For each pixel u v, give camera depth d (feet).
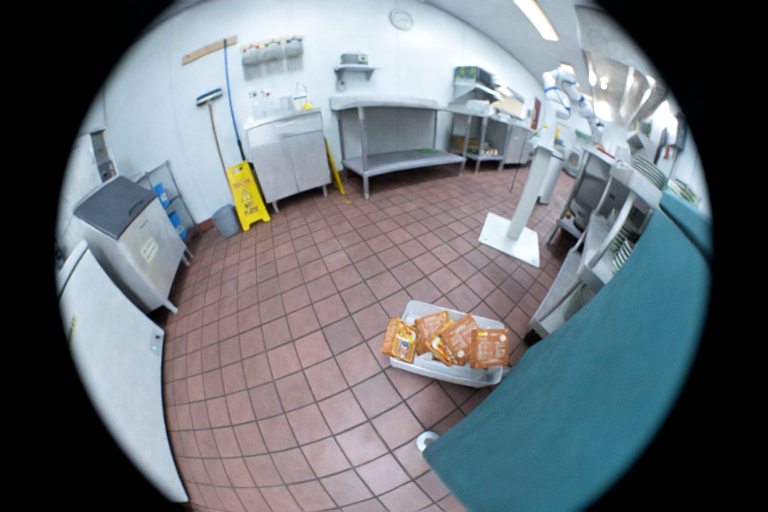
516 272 3.263
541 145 2.282
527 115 9.901
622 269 0.525
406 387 1.938
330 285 3.169
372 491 0.870
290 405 1.667
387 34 3.549
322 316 2.715
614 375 0.190
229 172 3.691
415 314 2.577
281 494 0.612
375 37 3.530
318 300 2.934
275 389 1.799
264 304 2.817
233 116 3.202
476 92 6.798
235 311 2.647
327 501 0.682
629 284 0.383
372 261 3.592
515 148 7.963
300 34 2.529
